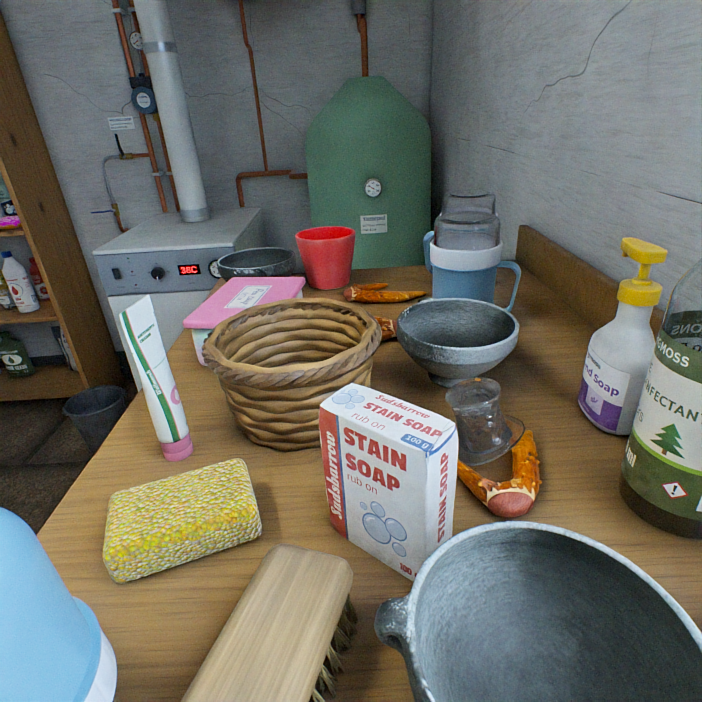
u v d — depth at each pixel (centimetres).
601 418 44.8
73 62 176.7
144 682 27.6
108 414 183.0
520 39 90.7
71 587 33.5
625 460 36.5
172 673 27.9
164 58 151.8
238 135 190.0
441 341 58.1
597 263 67.0
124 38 168.6
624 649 24.3
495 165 110.3
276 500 39.9
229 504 35.0
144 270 149.2
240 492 36.1
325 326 53.7
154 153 192.2
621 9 58.0
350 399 31.5
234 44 175.0
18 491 174.2
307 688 22.8
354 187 151.9
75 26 171.5
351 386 33.1
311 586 27.0
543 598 27.2
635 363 40.9
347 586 27.7
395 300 77.1
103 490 42.1
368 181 147.7
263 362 54.2
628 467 35.9
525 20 87.8
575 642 25.6
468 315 58.4
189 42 174.6
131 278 150.3
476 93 122.1
